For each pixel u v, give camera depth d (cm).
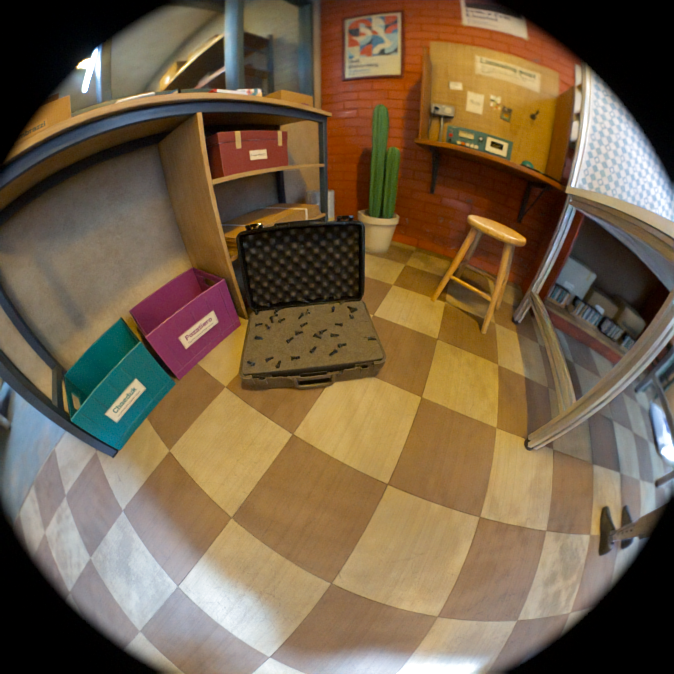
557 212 68.0
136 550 24.2
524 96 35.4
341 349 66.6
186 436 53.5
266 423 58.9
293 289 82.4
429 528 36.9
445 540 33.8
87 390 47.7
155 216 61.4
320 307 81.3
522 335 83.9
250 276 76.6
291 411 61.9
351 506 42.9
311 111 61.9
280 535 37.2
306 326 73.9
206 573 26.4
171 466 46.0
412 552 33.0
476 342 80.9
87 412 33.5
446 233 131.8
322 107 102.1
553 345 49.7
